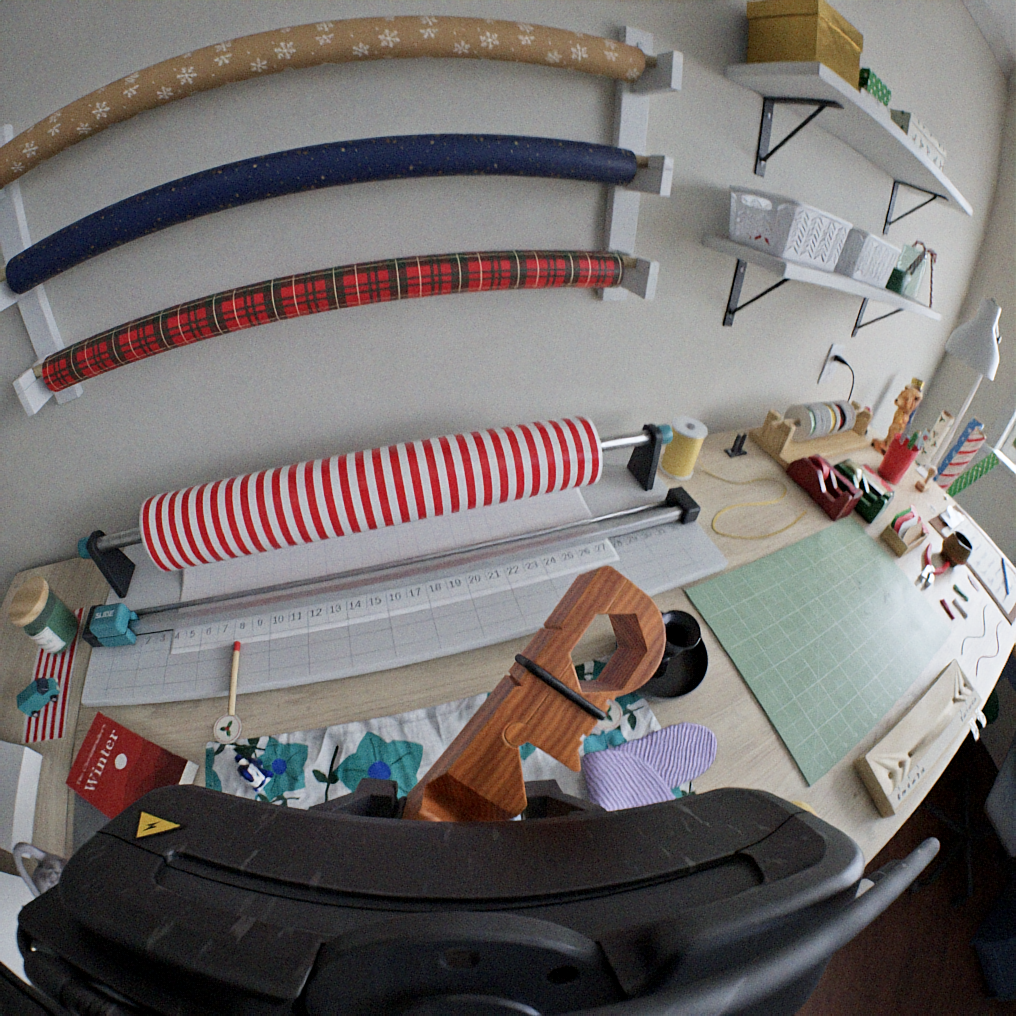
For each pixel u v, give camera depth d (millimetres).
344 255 442
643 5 279
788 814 77
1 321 272
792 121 416
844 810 288
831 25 195
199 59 180
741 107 398
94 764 276
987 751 808
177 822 70
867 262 477
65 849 199
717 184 489
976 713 317
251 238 386
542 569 532
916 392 706
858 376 918
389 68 301
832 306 717
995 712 726
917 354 958
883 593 502
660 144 433
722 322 674
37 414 378
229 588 488
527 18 285
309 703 407
